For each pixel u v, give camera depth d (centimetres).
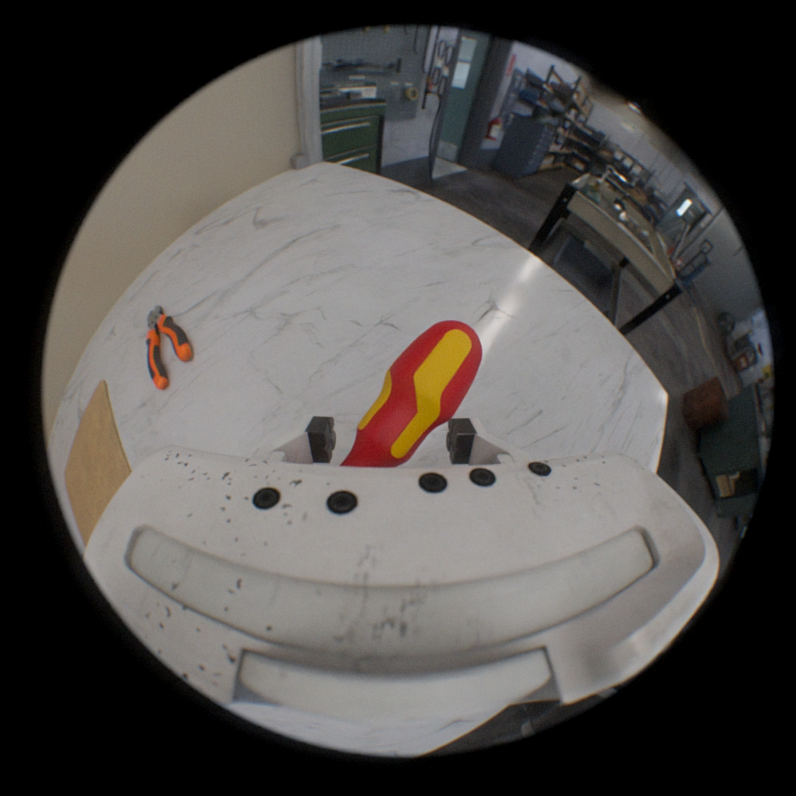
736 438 69.2
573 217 211.1
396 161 137.4
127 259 21.7
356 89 60.0
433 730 9.2
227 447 20.8
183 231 31.0
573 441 25.3
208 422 21.2
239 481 5.7
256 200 35.3
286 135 31.5
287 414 22.8
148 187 15.5
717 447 91.2
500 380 26.7
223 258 28.9
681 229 207.4
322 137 44.8
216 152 22.6
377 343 26.4
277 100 20.7
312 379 24.3
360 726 9.0
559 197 48.7
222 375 23.1
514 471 6.9
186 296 26.0
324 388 24.1
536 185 231.3
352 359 25.5
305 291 27.8
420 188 175.9
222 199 33.7
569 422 26.1
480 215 169.3
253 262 28.9
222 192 32.3
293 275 28.6
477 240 35.0
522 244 162.2
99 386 18.4
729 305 229.7
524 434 24.9
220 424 21.4
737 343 242.2
